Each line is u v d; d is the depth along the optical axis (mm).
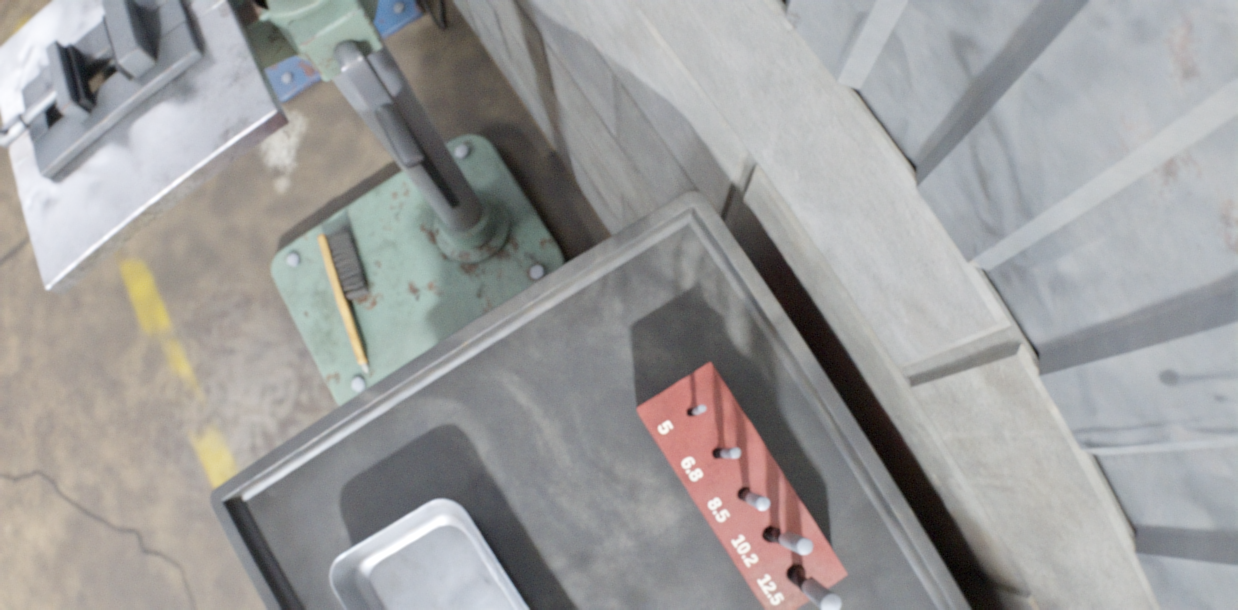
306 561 595
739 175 670
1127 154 233
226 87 631
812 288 654
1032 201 304
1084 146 253
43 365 1616
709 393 566
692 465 558
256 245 1649
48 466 1574
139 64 605
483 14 1431
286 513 602
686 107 679
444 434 611
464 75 1702
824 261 601
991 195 332
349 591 567
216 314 1625
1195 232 228
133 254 1655
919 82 347
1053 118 261
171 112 630
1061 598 489
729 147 640
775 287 755
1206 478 283
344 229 1578
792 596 541
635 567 591
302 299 1575
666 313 623
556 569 592
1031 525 482
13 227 1679
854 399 720
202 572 1532
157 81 622
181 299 1633
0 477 1570
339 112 1696
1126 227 265
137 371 1608
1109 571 399
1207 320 236
